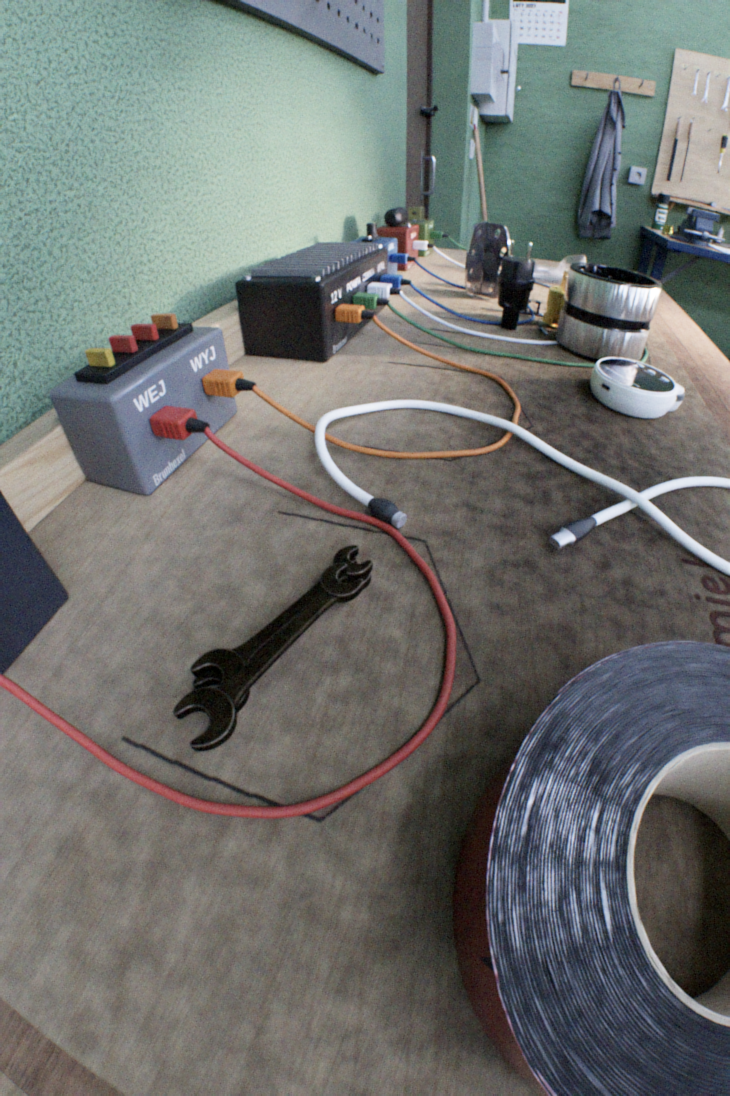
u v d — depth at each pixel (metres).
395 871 0.120
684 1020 0.053
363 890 0.116
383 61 0.603
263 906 0.112
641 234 2.016
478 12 1.283
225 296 0.451
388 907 0.112
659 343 0.455
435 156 1.612
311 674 0.174
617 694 0.113
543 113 1.822
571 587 0.201
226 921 0.109
